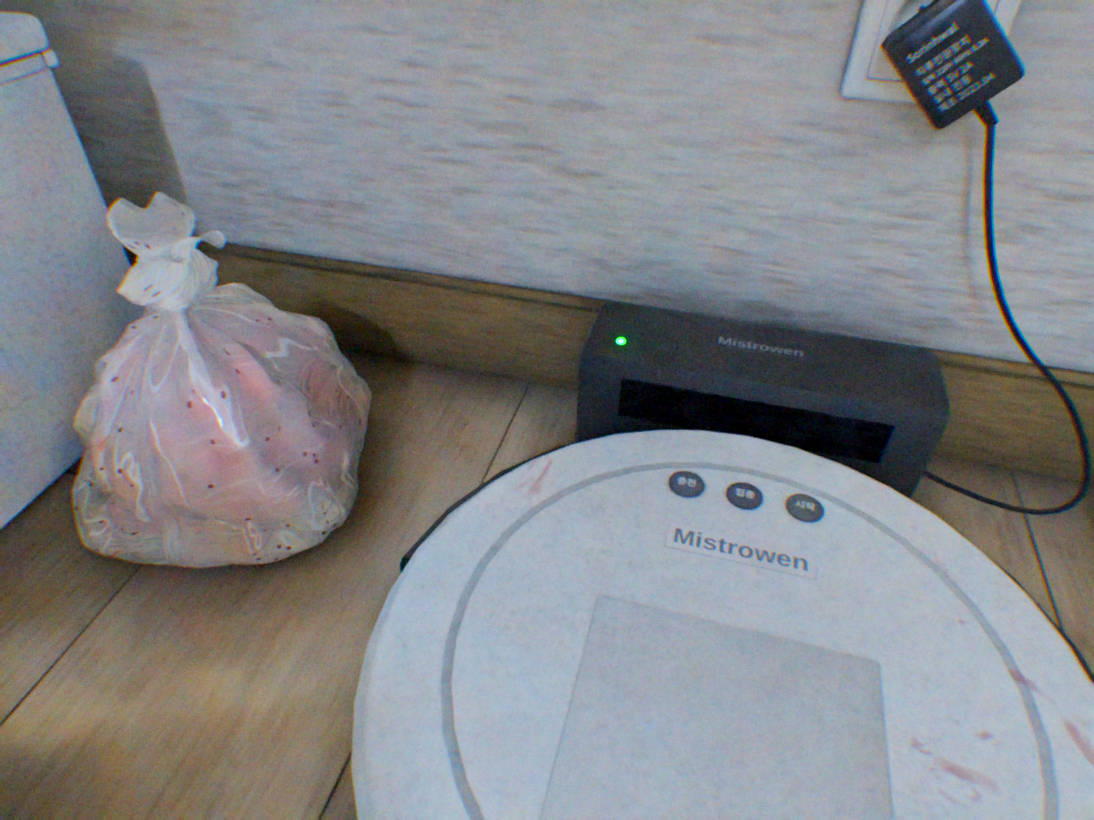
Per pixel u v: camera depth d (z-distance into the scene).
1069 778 0.261
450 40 0.441
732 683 0.287
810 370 0.424
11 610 0.416
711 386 0.428
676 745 0.268
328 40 0.462
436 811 0.252
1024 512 0.457
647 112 0.434
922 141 0.402
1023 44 0.362
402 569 0.365
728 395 0.428
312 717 0.367
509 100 0.453
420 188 0.511
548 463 0.389
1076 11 0.348
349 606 0.418
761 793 0.255
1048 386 0.461
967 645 0.302
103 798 0.336
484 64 0.444
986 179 0.370
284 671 0.386
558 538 0.346
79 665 0.389
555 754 0.266
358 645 0.399
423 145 0.489
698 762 0.263
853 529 0.351
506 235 0.515
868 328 0.481
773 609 0.315
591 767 0.261
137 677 0.383
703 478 0.378
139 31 0.496
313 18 0.456
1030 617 0.314
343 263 0.567
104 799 0.336
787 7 0.381
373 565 0.441
